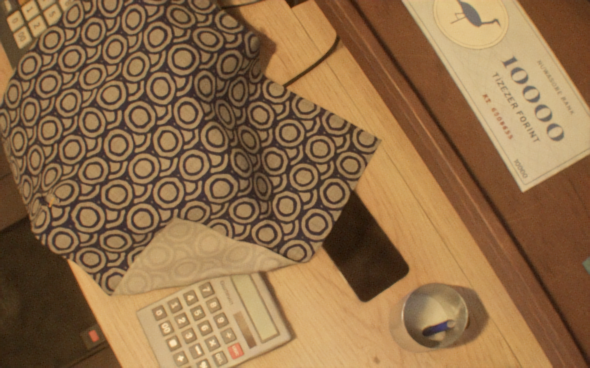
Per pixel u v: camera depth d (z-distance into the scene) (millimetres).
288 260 776
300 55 886
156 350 757
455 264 815
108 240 763
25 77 815
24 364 1595
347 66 885
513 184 381
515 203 378
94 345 1607
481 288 807
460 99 395
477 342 788
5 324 1621
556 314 348
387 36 405
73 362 1613
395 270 800
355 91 875
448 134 388
